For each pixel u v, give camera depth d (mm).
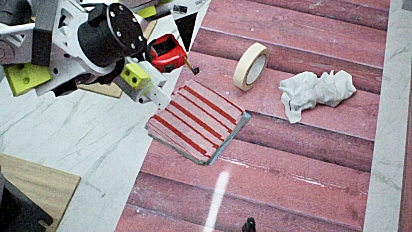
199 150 1026
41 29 479
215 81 1149
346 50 1208
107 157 1036
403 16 1281
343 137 1067
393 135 1074
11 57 507
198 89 1113
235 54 1195
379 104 1120
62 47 505
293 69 1172
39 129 1072
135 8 761
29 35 486
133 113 1099
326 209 973
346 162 1033
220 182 1004
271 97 1125
